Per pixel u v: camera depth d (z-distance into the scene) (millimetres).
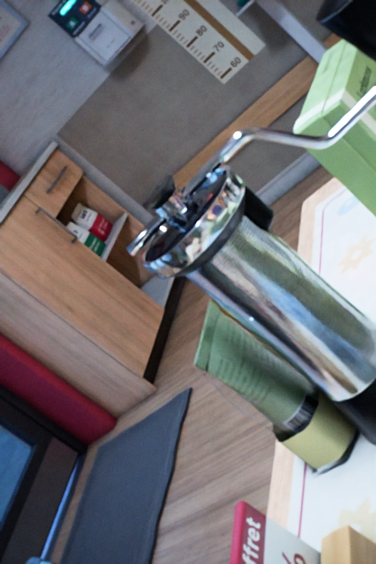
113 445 2920
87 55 3087
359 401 412
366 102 366
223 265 374
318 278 400
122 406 3057
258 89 3054
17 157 3471
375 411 413
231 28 2907
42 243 2941
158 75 3092
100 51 2899
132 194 3489
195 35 2952
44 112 3295
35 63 3149
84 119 3284
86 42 2884
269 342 405
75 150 3393
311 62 2922
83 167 3443
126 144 3328
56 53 3104
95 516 2599
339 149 491
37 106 3282
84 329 2839
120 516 2443
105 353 2880
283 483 493
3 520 2678
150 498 2362
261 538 349
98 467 2889
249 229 377
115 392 3010
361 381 405
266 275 379
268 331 396
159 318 3206
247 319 395
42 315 2814
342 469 452
